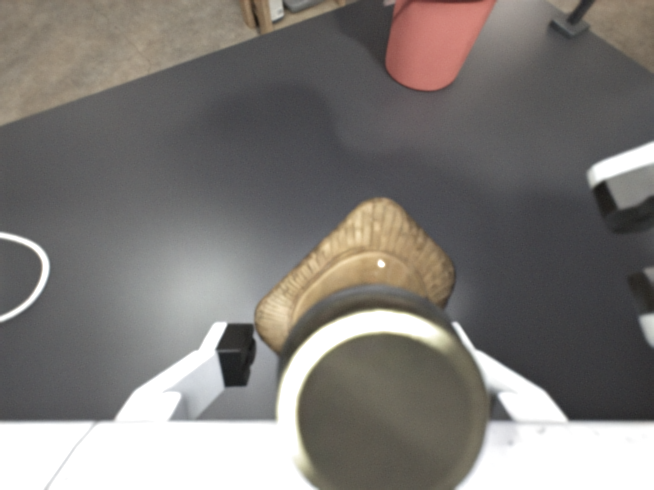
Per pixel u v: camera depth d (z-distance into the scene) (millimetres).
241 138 506
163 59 1594
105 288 400
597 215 462
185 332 380
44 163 476
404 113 537
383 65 586
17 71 1531
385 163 492
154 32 1678
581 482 54
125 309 389
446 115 538
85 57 1585
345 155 497
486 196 471
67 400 347
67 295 395
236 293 401
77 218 440
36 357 365
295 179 476
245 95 546
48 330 377
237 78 563
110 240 427
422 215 455
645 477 55
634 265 431
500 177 486
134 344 373
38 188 458
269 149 498
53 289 398
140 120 516
